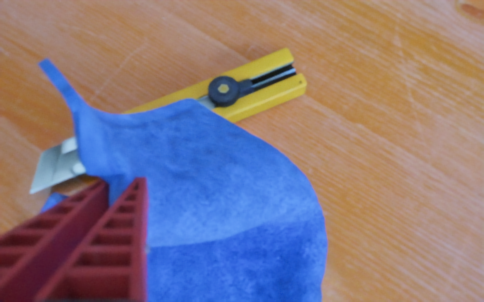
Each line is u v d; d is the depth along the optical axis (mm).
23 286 89
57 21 316
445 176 272
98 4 321
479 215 263
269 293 239
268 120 287
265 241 251
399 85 295
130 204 125
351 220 262
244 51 306
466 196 267
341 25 312
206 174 195
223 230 190
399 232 260
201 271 249
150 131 211
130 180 146
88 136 138
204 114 245
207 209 178
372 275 251
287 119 287
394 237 258
